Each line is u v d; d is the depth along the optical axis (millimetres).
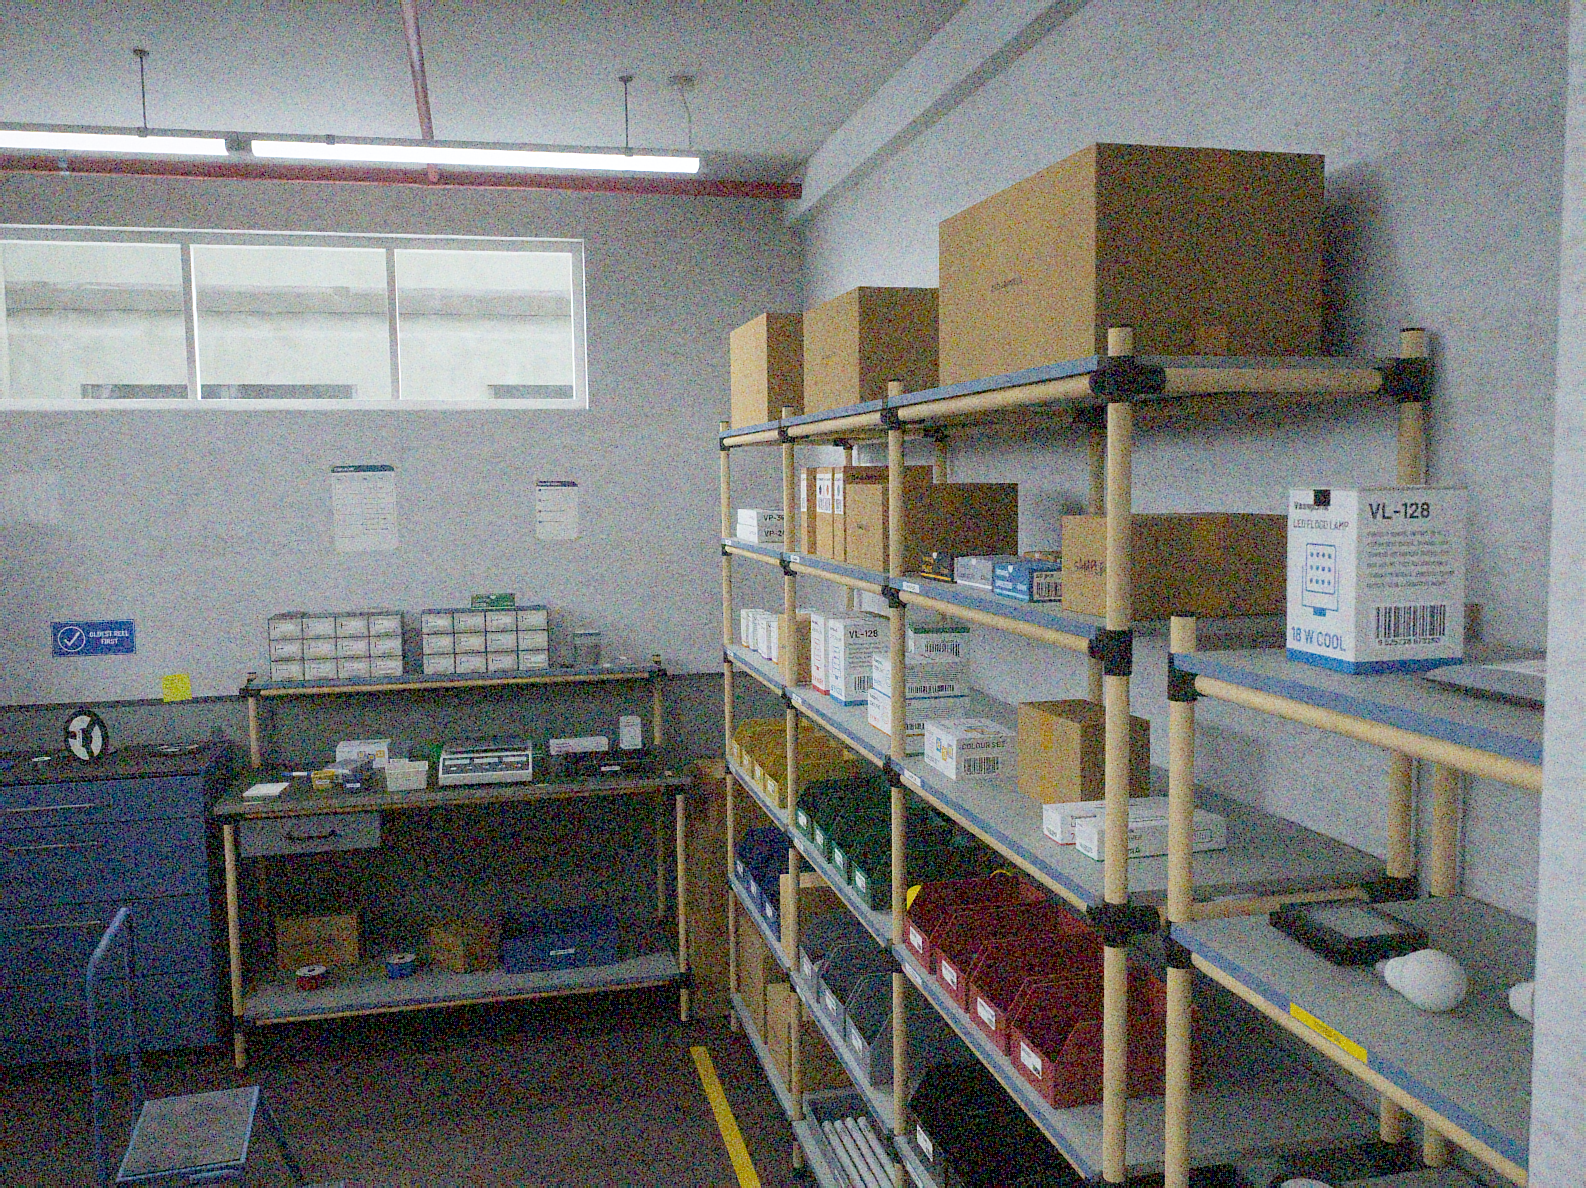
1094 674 2621
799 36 3301
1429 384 1729
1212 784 2280
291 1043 4427
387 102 3825
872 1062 2811
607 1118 3877
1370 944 1434
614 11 3107
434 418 4734
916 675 2729
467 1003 4322
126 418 4510
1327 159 1918
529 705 4891
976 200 3252
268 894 4739
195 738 4642
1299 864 1814
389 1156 3676
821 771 3658
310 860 4762
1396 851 1759
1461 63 1654
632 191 4546
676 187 4566
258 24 3161
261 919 4686
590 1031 4490
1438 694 1246
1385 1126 1795
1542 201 1536
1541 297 1543
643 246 4848
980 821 2080
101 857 4125
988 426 3104
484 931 4538
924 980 2381
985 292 2084
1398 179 1773
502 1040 4427
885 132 3710
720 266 4916
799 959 3482
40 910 4098
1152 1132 1822
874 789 3463
